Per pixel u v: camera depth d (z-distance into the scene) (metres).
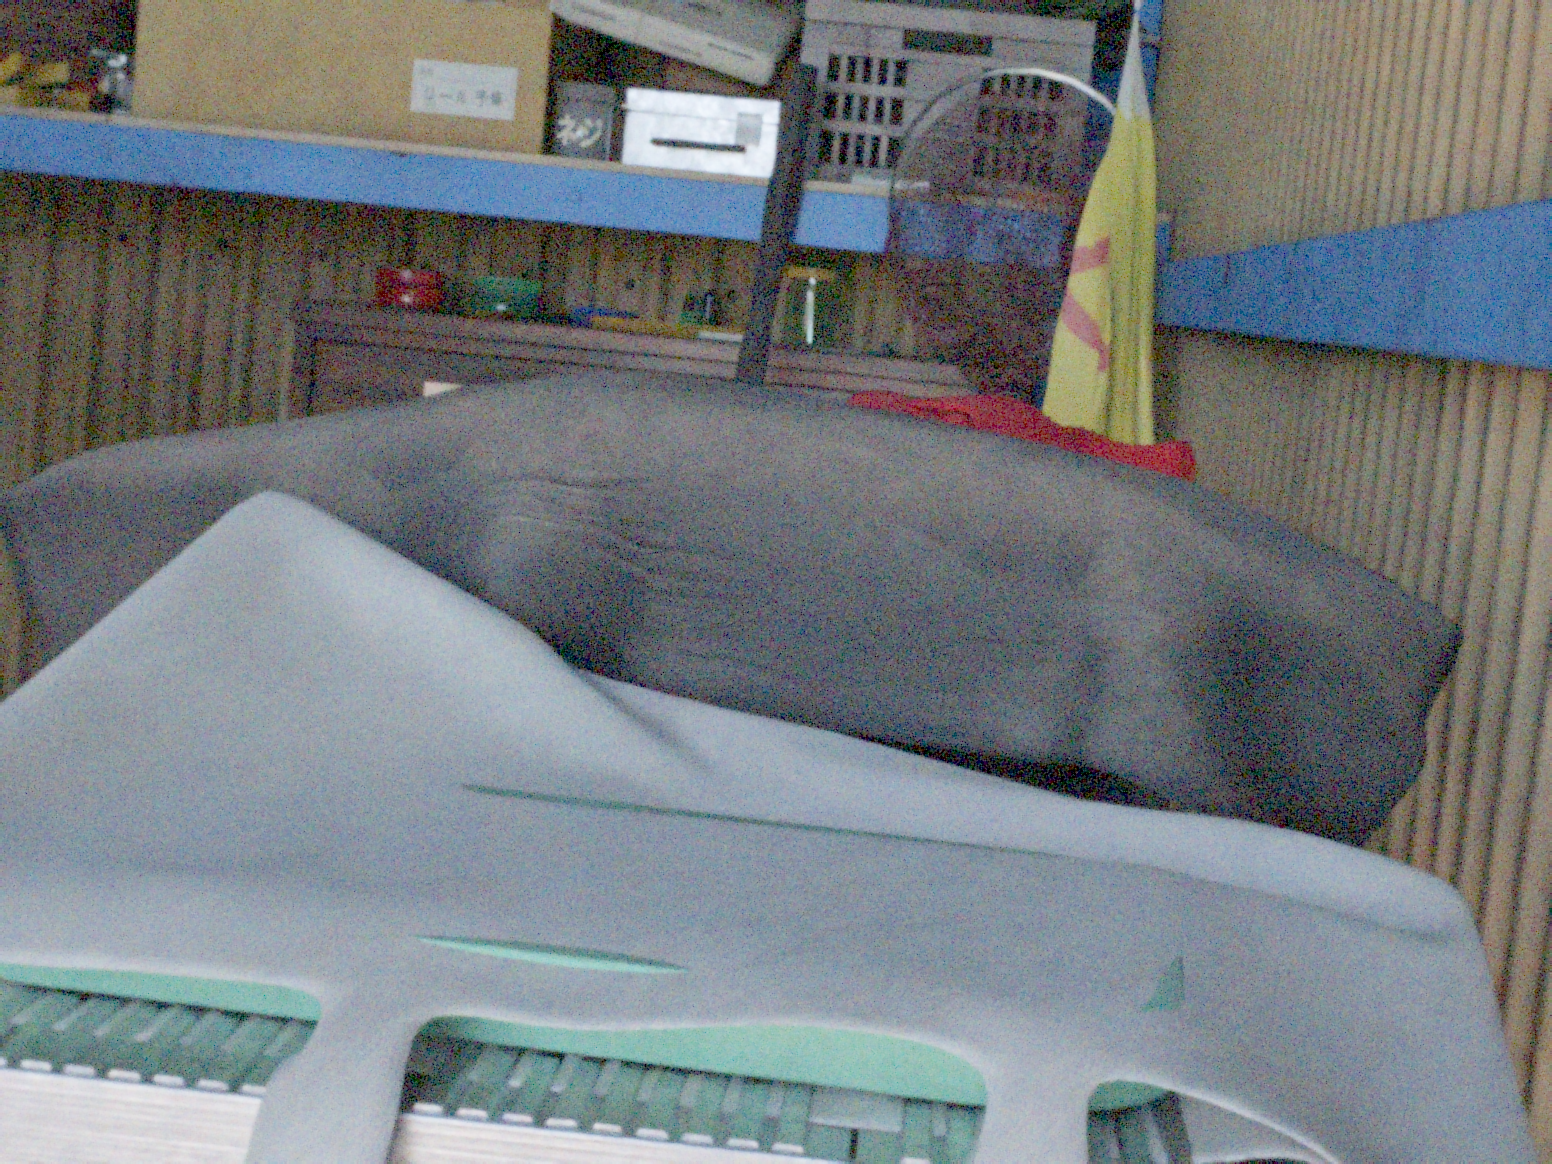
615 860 0.729
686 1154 0.583
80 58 3.925
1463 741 1.342
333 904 0.646
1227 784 0.925
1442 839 1.350
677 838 0.765
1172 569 0.963
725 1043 0.628
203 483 1.022
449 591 0.882
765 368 3.336
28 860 0.668
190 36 3.465
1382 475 1.648
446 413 1.006
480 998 0.613
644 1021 0.603
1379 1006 0.758
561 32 3.524
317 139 3.443
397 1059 0.589
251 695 0.807
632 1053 0.631
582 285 4.246
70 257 4.286
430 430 1.000
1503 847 1.220
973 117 3.584
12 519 1.053
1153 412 3.433
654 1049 0.631
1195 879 0.780
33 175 4.277
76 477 1.047
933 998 0.616
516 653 0.881
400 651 0.864
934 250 3.297
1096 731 0.923
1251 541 0.991
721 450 0.986
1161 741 0.919
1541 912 1.155
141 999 0.652
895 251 3.306
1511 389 1.323
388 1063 0.588
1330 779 0.967
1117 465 1.028
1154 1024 0.625
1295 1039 0.693
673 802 0.872
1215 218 2.891
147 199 4.253
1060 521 0.971
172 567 0.821
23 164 3.462
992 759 0.986
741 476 0.980
